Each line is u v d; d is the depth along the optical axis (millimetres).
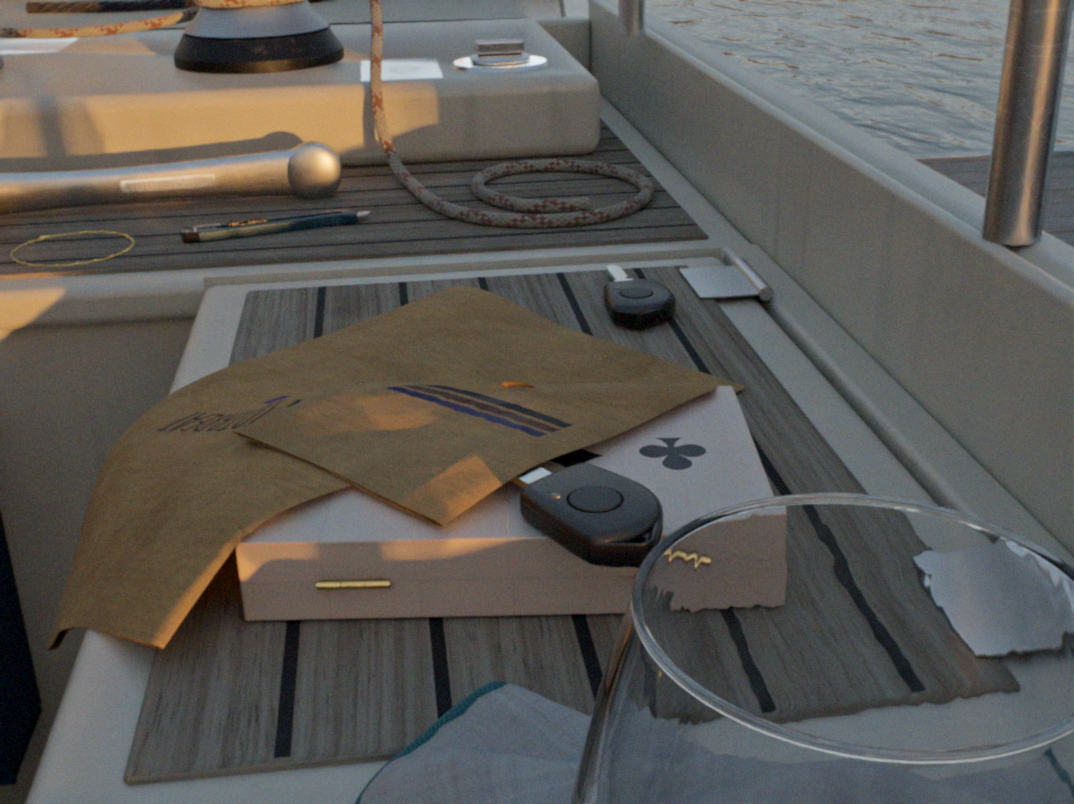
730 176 933
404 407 529
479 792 338
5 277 838
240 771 382
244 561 440
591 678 417
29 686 918
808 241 771
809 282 774
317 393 553
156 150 1069
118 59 1237
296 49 1150
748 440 504
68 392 856
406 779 348
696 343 694
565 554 440
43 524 891
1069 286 502
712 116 972
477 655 430
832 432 594
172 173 975
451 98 1082
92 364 850
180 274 841
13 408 855
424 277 823
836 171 715
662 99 1138
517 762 343
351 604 447
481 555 440
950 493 535
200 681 420
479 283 798
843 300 718
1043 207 539
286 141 1079
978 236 555
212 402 626
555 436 494
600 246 878
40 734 958
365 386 556
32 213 981
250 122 1070
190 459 540
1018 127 523
